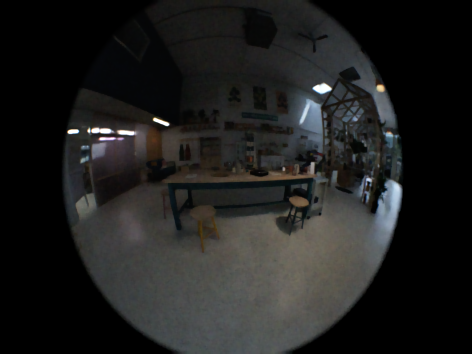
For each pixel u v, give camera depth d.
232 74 4.674
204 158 5.048
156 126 4.345
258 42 1.541
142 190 2.734
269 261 0.899
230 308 0.442
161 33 1.168
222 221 1.681
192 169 1.918
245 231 1.435
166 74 2.802
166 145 5.064
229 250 1.100
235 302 0.497
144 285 0.412
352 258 0.398
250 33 1.270
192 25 1.360
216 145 5.198
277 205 2.127
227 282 0.697
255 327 0.250
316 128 5.593
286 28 1.290
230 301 0.507
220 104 4.964
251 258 0.972
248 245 1.170
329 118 2.565
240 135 5.333
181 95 4.654
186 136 5.100
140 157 4.980
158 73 2.281
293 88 5.018
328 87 3.788
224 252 1.069
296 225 1.413
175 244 1.091
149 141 3.837
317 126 5.574
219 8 0.822
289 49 2.301
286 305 0.379
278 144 5.574
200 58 3.270
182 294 0.502
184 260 0.888
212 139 5.042
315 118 5.464
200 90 4.706
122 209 1.472
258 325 0.264
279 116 5.301
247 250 1.092
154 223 1.397
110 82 0.589
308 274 0.594
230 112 5.083
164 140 5.004
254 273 0.781
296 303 0.359
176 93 4.117
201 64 3.713
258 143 5.478
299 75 3.813
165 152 5.123
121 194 2.153
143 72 1.548
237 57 3.401
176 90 4.047
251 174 1.443
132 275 0.427
